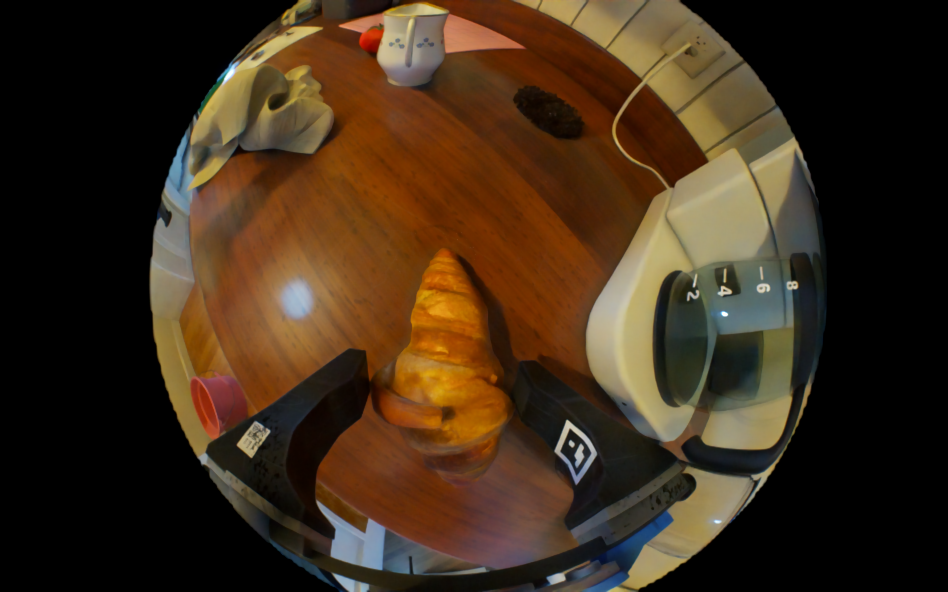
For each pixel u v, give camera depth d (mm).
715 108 134
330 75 145
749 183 78
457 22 240
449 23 231
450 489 113
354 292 124
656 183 265
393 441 112
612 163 232
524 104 196
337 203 130
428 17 92
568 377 155
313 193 125
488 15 229
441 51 140
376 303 127
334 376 67
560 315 163
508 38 266
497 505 117
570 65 251
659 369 127
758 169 63
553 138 206
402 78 155
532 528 117
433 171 156
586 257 182
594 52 204
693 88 141
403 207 144
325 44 151
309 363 106
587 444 62
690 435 198
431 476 112
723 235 124
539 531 118
